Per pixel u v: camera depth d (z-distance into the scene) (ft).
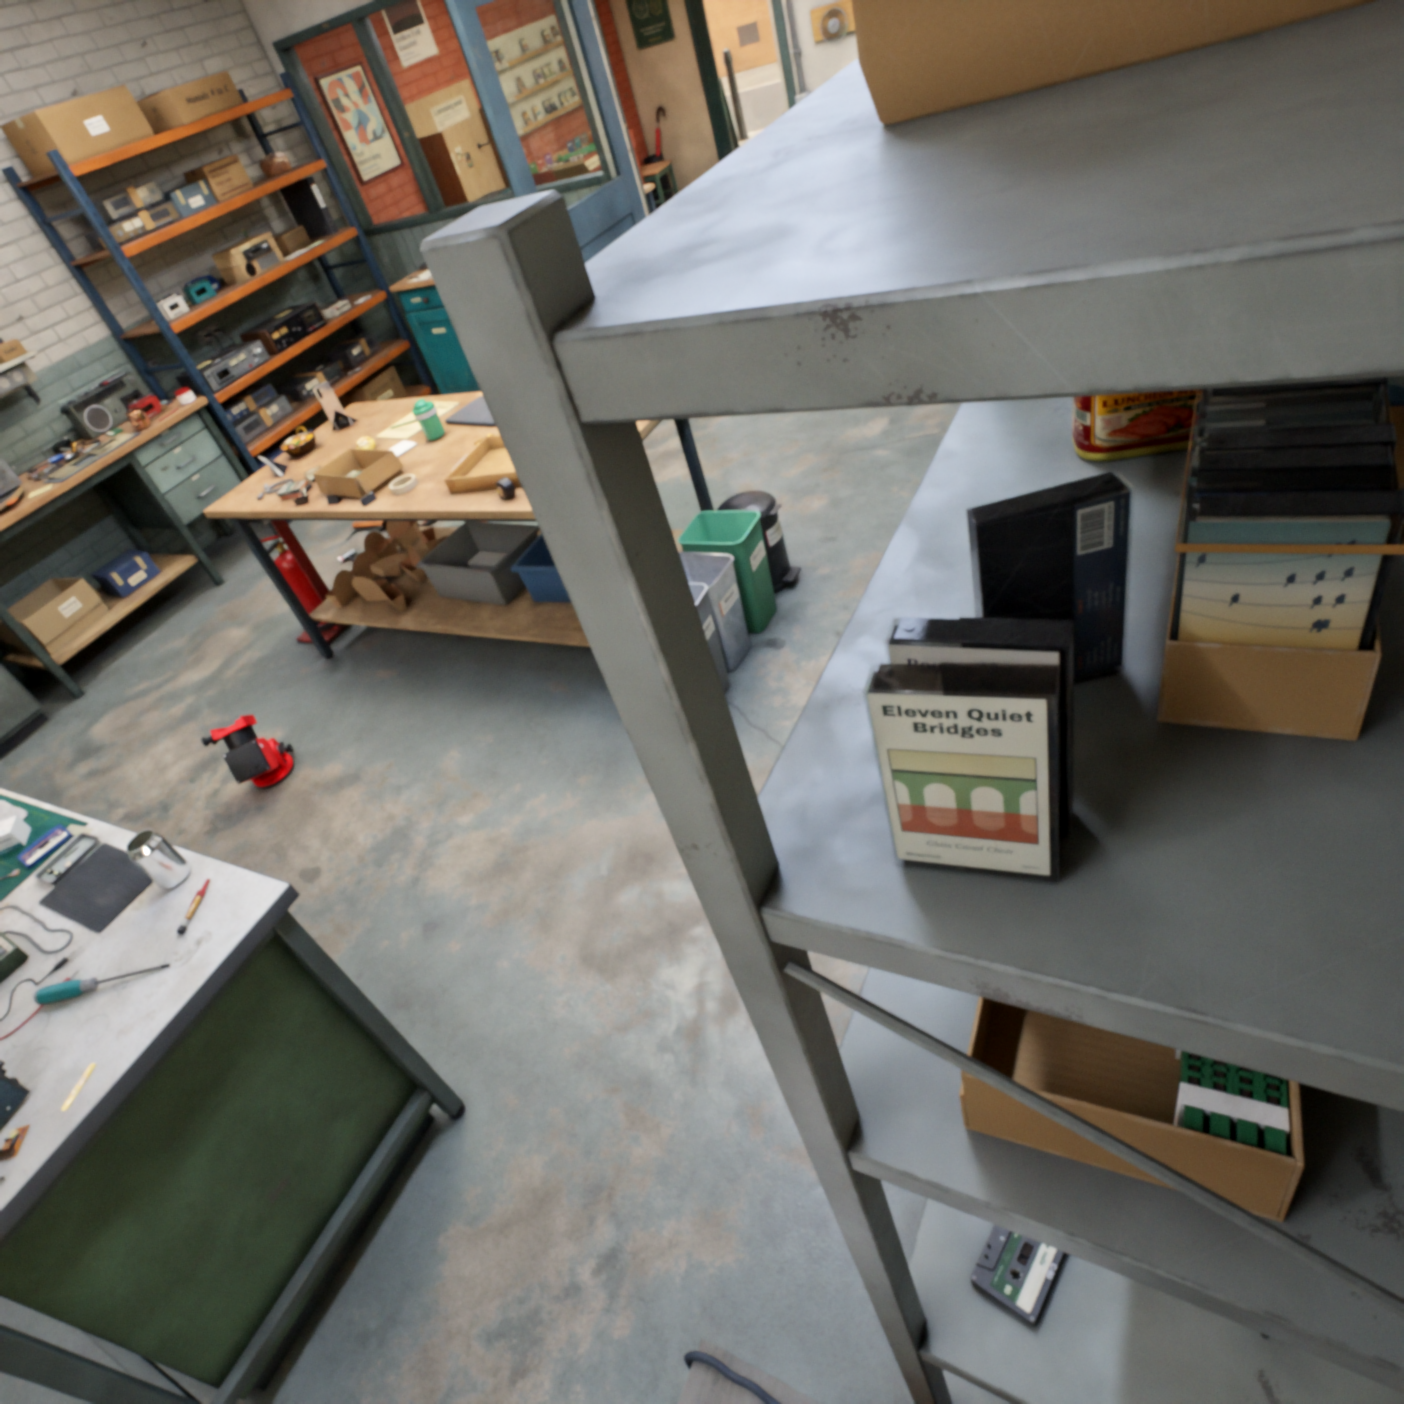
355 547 15.903
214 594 16.103
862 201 0.865
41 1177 4.358
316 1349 6.044
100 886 5.856
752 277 0.779
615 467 0.930
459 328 0.846
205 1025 5.212
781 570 11.069
